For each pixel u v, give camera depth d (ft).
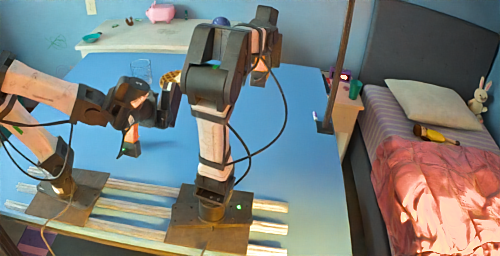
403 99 5.206
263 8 2.363
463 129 4.865
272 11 2.396
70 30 6.991
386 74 5.931
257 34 2.089
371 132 5.634
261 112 3.872
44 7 6.625
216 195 2.519
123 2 6.331
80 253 4.865
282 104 3.991
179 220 2.643
